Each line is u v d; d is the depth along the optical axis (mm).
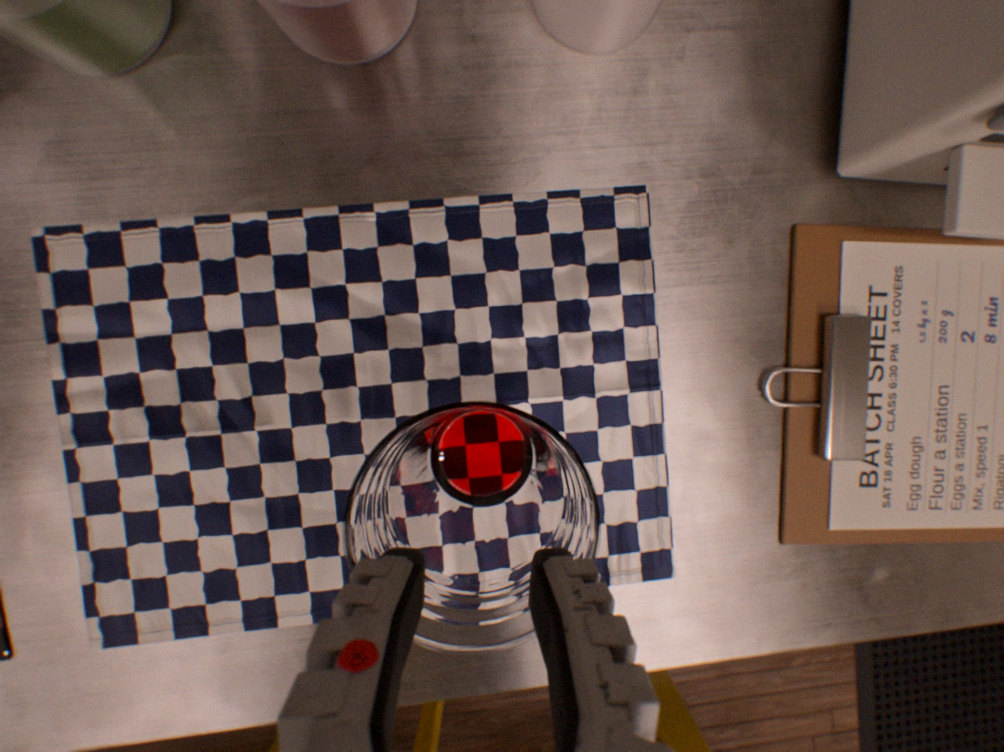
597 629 99
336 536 260
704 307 270
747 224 270
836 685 1283
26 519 249
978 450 281
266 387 254
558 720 89
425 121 254
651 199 265
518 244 260
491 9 253
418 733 771
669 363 270
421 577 121
